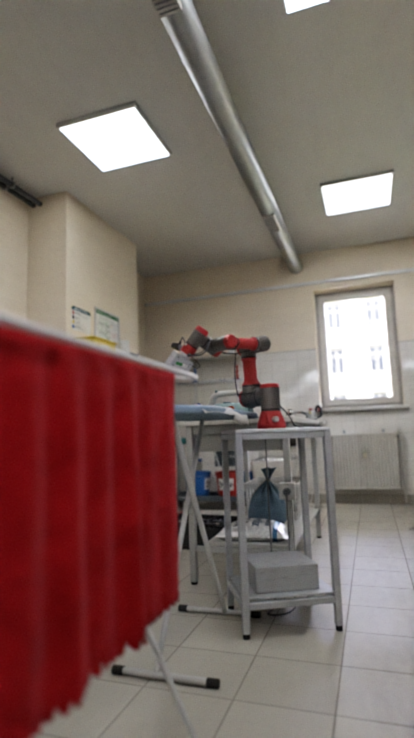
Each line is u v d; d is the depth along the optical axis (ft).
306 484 7.531
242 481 6.344
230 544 7.246
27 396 2.186
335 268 18.299
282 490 7.947
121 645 2.787
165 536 3.525
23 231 13.544
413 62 9.148
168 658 5.656
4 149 11.432
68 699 2.252
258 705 4.616
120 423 3.003
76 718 4.504
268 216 13.635
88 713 4.579
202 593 7.936
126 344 15.030
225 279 19.734
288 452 8.134
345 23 8.219
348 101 10.172
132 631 2.851
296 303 18.640
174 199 14.130
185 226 15.978
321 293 18.919
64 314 12.976
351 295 18.531
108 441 2.815
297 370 18.324
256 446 8.450
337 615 6.270
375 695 4.720
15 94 9.633
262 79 9.455
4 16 7.858
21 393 2.162
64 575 2.323
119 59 8.833
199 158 12.080
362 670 5.219
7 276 12.788
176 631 6.430
